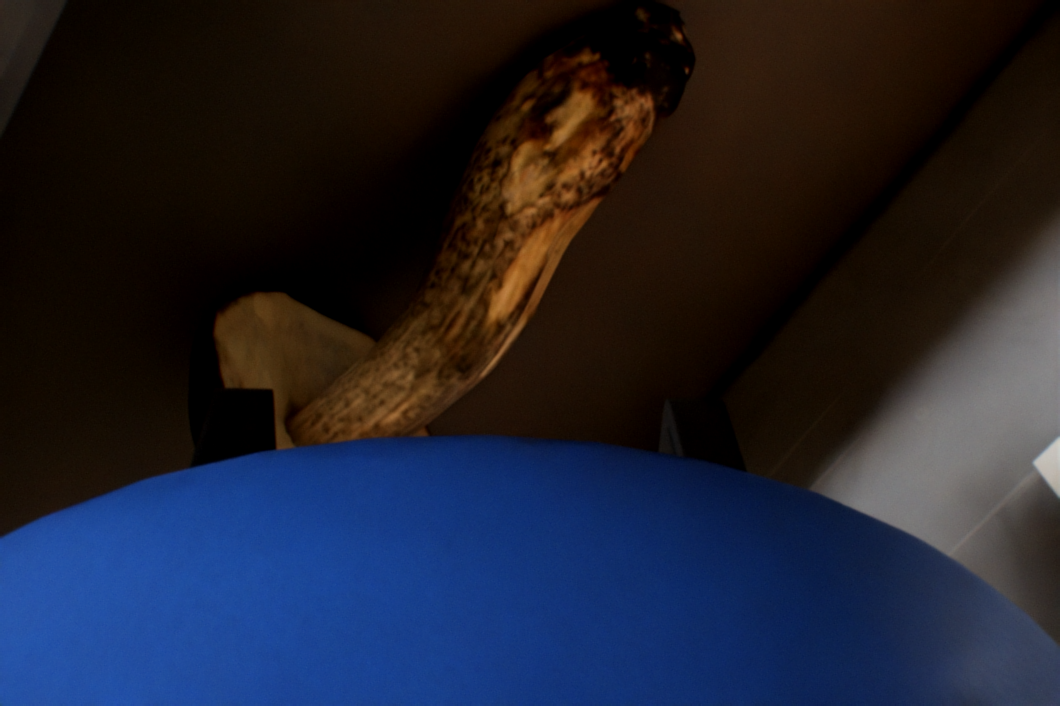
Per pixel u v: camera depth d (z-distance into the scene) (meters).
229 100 0.132
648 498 0.061
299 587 0.053
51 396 0.150
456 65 0.137
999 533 0.138
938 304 0.153
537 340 0.166
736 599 0.055
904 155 0.163
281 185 0.140
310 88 0.134
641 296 0.166
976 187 0.153
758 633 0.053
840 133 0.158
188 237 0.141
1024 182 0.148
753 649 0.052
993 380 0.144
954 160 0.157
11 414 0.150
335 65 0.133
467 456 0.063
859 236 0.167
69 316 0.143
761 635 0.053
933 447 0.148
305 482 0.061
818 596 0.057
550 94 0.132
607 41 0.133
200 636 0.051
